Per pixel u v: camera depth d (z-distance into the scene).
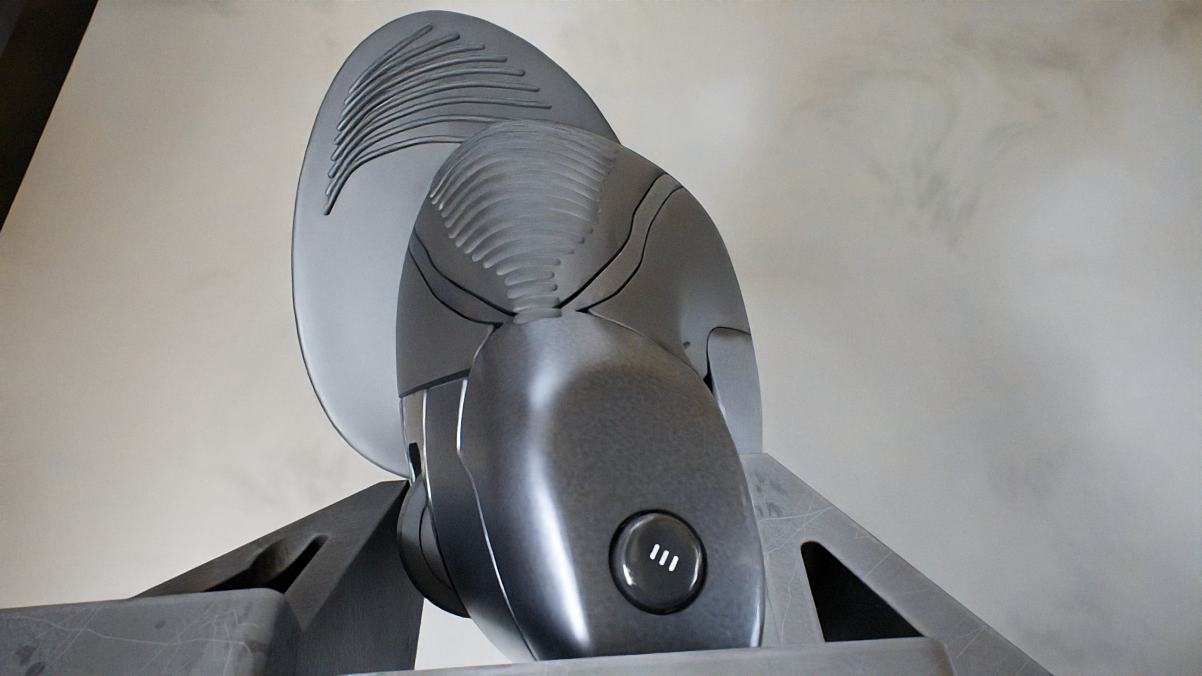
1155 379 0.246
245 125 0.251
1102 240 0.258
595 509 0.079
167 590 0.094
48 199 0.241
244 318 0.234
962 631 0.097
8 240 0.237
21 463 0.220
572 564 0.077
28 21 0.292
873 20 0.276
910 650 0.068
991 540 0.230
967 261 0.253
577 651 0.075
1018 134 0.267
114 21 0.258
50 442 0.222
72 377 0.227
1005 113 0.269
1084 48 0.278
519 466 0.081
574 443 0.082
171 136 0.249
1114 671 0.222
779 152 0.260
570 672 0.069
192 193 0.244
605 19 0.270
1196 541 0.233
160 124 0.250
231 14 0.262
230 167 0.247
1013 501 0.233
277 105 0.254
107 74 0.253
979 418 0.240
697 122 0.261
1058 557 0.230
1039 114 0.270
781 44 0.271
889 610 0.101
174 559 0.215
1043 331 0.248
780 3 0.276
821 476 0.232
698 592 0.079
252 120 0.252
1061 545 0.231
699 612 0.078
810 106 0.265
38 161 0.244
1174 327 0.251
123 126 0.249
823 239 0.253
